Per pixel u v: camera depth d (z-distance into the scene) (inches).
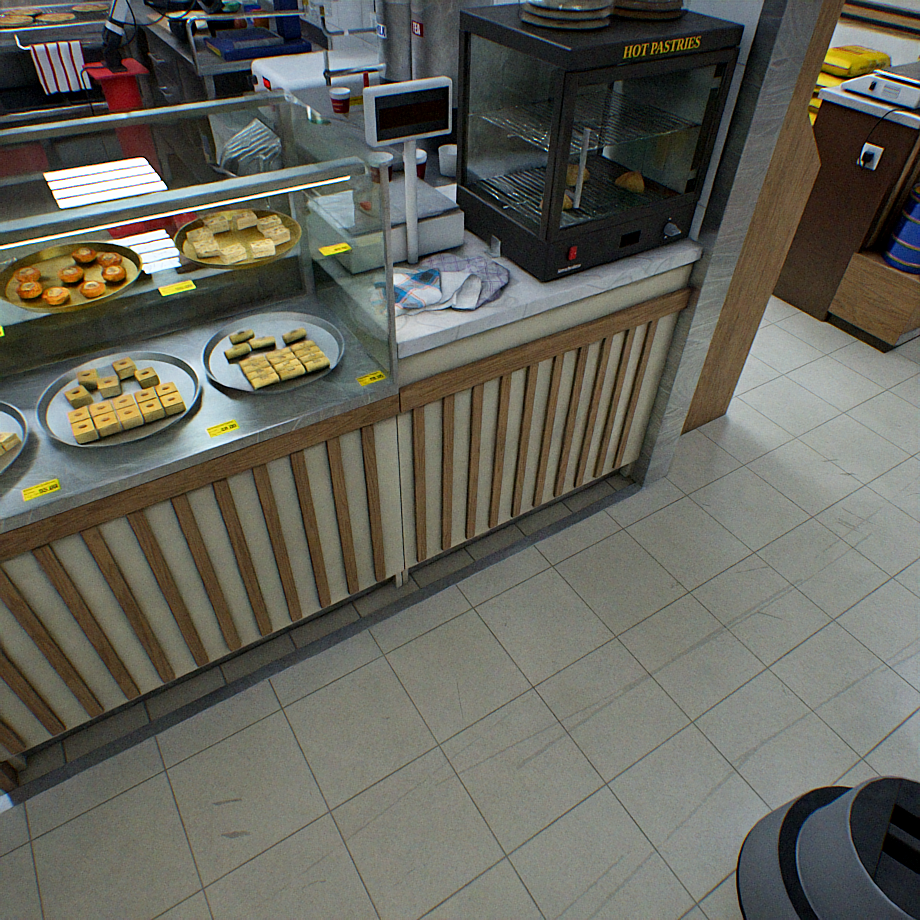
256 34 129.73
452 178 82.57
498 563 84.64
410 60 89.40
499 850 61.13
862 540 89.12
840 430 105.35
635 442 90.25
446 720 69.77
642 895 58.89
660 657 75.75
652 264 68.40
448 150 83.43
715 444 102.11
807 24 58.26
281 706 70.34
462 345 61.74
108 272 49.41
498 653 75.53
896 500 94.65
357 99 102.68
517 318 62.40
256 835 61.45
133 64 125.50
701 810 64.11
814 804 57.22
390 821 62.63
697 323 77.19
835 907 49.60
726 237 70.34
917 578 84.84
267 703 70.54
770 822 58.44
